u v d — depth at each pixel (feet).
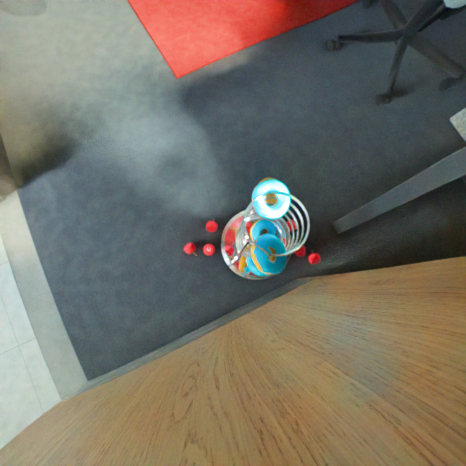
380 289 1.331
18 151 3.927
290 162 3.901
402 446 0.435
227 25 4.292
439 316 0.752
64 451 1.174
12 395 3.345
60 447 1.254
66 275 3.618
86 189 3.824
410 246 3.697
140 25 4.318
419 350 0.646
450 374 0.529
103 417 1.416
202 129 3.985
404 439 0.443
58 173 3.865
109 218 3.753
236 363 1.328
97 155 3.912
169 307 3.552
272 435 0.616
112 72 4.153
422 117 4.048
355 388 0.638
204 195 3.814
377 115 4.042
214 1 4.387
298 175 3.868
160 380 1.718
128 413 1.305
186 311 3.544
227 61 4.187
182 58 4.173
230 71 4.155
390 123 4.021
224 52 4.194
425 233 3.729
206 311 3.545
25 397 3.341
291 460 0.505
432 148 3.958
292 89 4.105
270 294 3.277
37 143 3.947
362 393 0.603
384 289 1.296
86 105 4.053
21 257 3.661
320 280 2.532
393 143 3.963
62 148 3.931
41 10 4.371
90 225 3.736
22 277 3.614
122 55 4.210
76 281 3.605
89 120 4.008
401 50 3.836
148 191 3.821
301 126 3.998
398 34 3.867
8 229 3.728
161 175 3.862
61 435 1.434
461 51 4.239
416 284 1.113
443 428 0.441
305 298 2.060
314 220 3.756
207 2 4.383
